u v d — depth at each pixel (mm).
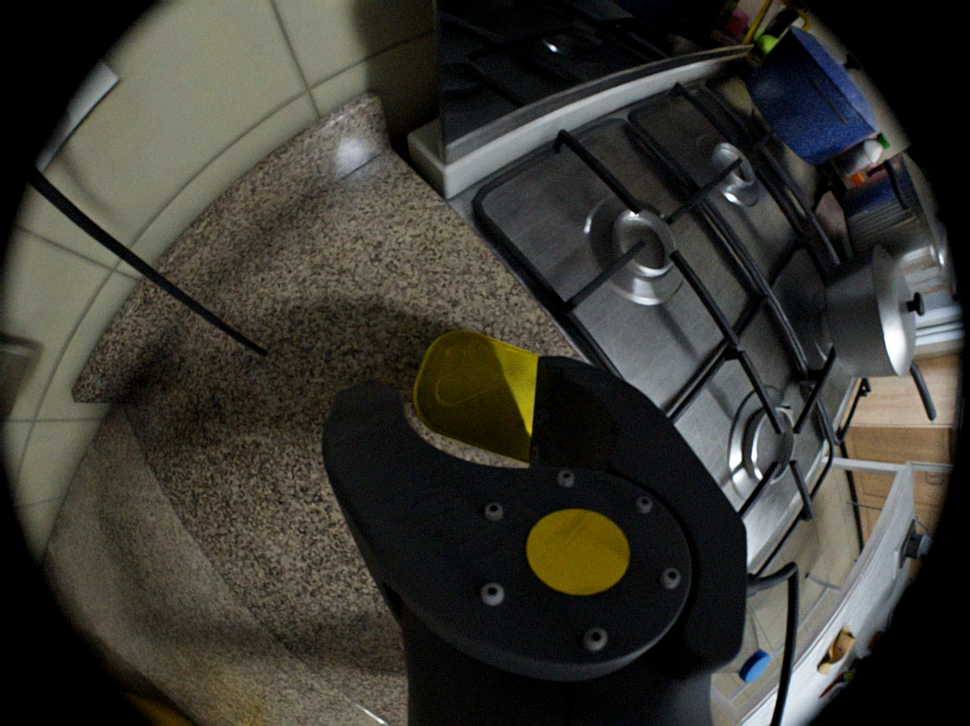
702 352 308
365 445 78
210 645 214
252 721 203
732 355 280
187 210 178
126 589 207
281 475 245
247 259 258
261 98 151
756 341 316
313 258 263
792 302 329
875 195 231
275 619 229
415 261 269
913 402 733
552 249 305
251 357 251
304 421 251
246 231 234
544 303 299
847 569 1239
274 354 253
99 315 161
